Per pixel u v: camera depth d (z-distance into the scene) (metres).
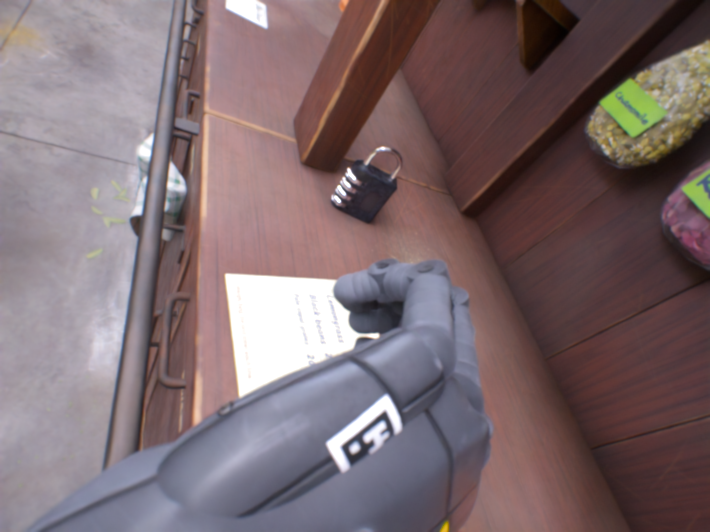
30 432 0.843
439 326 0.096
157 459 0.074
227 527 0.066
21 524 0.759
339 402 0.077
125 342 0.232
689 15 0.368
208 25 0.487
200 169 0.341
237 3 0.564
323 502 0.075
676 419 0.335
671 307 0.349
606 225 0.406
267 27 0.574
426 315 0.099
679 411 0.334
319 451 0.073
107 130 1.437
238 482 0.068
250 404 0.077
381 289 0.138
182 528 0.064
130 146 1.451
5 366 0.886
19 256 1.034
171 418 0.522
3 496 0.768
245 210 0.332
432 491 0.087
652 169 0.377
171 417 0.524
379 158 0.519
